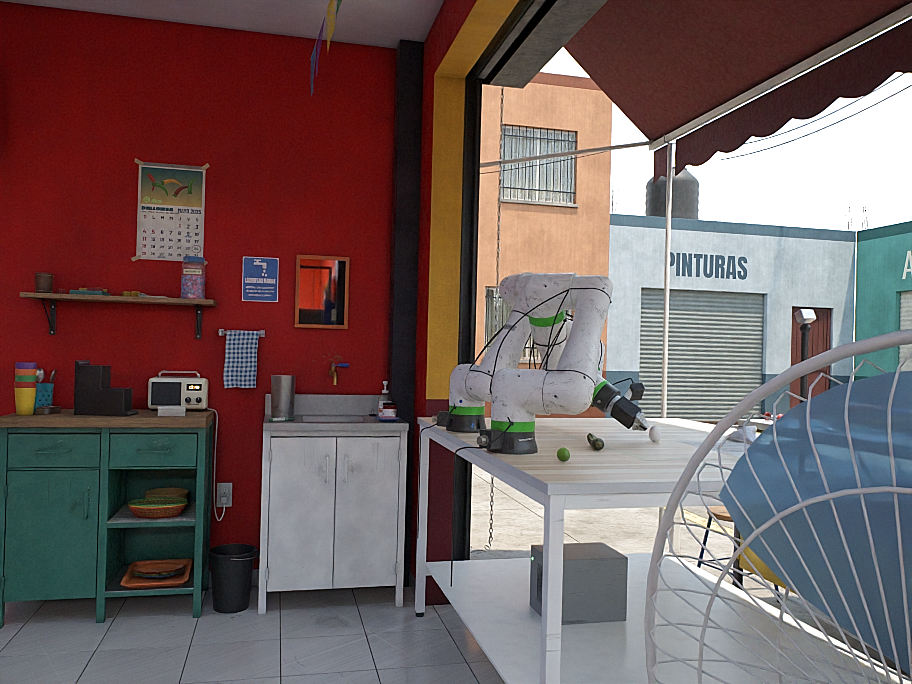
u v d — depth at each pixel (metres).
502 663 2.254
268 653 2.836
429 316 3.415
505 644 2.401
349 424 3.307
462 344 3.509
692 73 3.268
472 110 3.521
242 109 3.610
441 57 3.271
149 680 2.584
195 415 3.276
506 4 2.715
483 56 3.344
